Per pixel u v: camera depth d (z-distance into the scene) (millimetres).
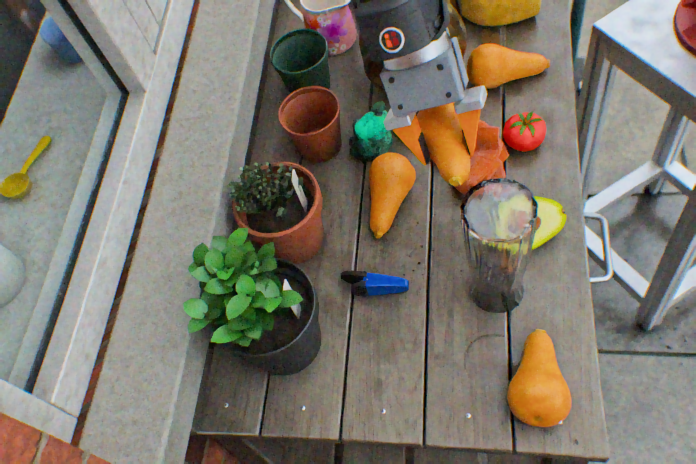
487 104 1072
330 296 958
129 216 890
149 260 888
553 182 983
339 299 954
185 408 813
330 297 958
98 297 820
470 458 1103
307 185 951
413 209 1003
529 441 819
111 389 808
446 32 689
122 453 768
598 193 1933
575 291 898
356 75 1153
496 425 834
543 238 912
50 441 654
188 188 935
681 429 1606
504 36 1134
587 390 835
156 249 895
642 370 1681
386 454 1128
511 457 1093
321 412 880
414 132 752
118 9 879
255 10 1085
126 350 830
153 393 796
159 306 851
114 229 855
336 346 920
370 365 898
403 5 626
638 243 1840
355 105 1122
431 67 690
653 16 1199
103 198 864
